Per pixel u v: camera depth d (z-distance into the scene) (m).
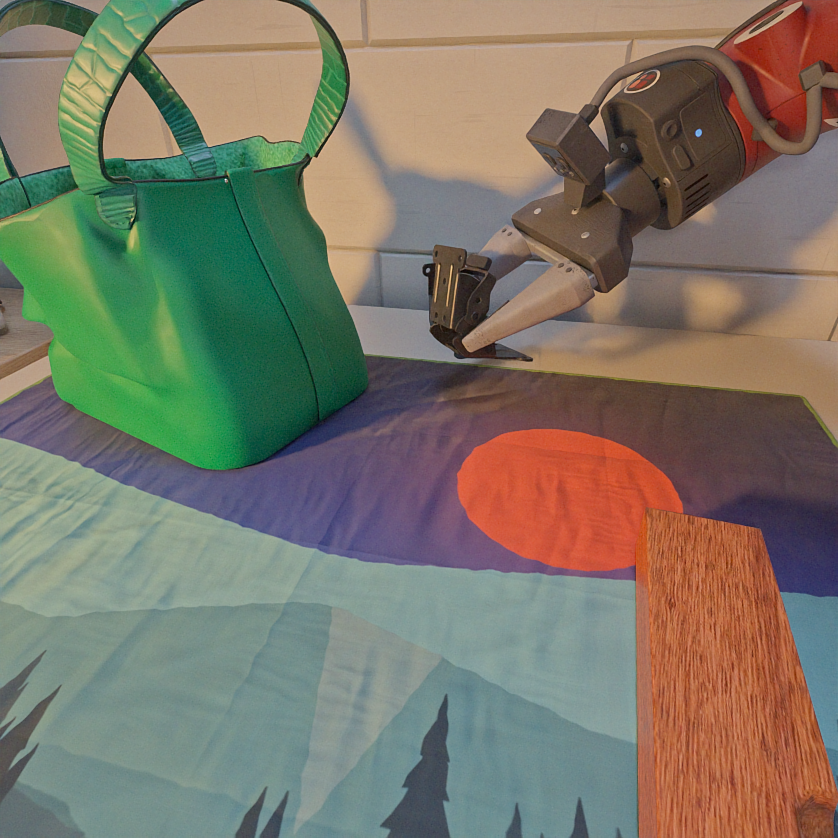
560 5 0.476
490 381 0.475
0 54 0.620
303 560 0.296
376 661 0.243
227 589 0.279
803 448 0.382
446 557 0.297
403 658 0.244
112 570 0.291
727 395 0.449
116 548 0.305
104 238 0.296
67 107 0.247
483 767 0.205
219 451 0.352
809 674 0.236
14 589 0.281
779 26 0.326
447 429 0.407
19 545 0.308
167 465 0.373
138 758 0.209
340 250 0.645
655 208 0.383
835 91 0.321
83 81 0.240
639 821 0.183
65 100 0.246
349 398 0.439
